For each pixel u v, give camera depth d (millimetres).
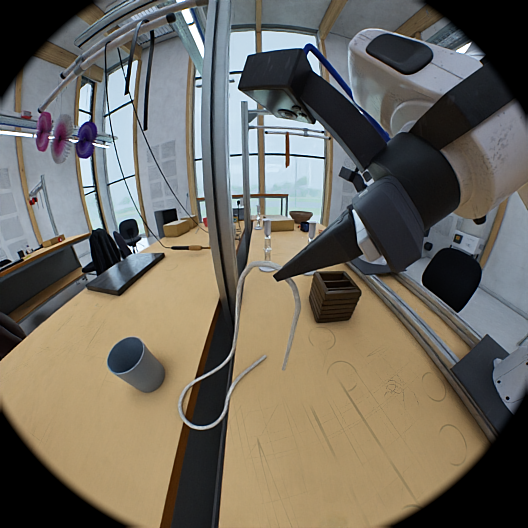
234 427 143
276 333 339
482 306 660
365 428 111
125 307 382
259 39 1627
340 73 2094
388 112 51
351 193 3751
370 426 110
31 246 1122
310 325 355
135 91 2045
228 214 336
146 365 171
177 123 2835
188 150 3147
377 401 146
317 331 334
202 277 590
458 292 373
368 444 85
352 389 183
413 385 141
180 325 351
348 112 56
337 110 59
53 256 1018
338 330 327
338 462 75
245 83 62
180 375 222
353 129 60
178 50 1636
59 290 913
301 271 114
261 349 298
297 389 206
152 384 174
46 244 814
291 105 76
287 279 146
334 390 191
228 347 640
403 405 117
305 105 72
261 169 3454
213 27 110
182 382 209
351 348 271
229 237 359
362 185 307
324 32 1227
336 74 64
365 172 270
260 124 2929
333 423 135
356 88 53
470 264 326
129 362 190
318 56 55
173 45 1499
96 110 1943
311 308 415
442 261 524
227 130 279
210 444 220
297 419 153
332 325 346
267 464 89
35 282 691
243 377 234
